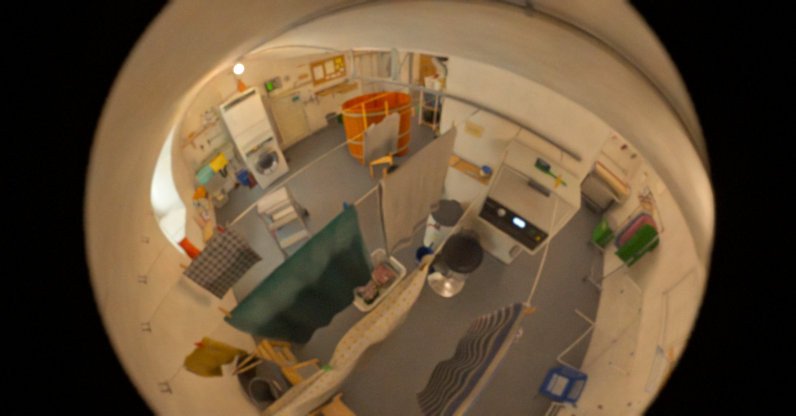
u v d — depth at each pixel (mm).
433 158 968
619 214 1979
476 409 1177
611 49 76
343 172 3145
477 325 735
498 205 1327
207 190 2543
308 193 2873
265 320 540
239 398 629
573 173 1034
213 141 2120
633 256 1085
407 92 4583
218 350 378
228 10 60
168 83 105
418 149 3521
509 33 385
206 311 1088
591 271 1959
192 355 267
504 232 1467
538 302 1828
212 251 552
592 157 852
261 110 2139
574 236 2352
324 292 794
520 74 865
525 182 1064
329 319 990
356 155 3134
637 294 833
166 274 728
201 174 2040
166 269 756
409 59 3850
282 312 623
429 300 1947
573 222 2518
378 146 1116
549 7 103
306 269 611
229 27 122
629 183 1807
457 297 1955
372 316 466
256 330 525
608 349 914
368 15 515
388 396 1332
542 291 1904
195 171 2062
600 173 2120
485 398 1244
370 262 1130
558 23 118
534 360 1413
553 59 405
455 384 436
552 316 1692
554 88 750
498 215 1383
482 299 1924
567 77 484
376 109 2470
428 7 357
